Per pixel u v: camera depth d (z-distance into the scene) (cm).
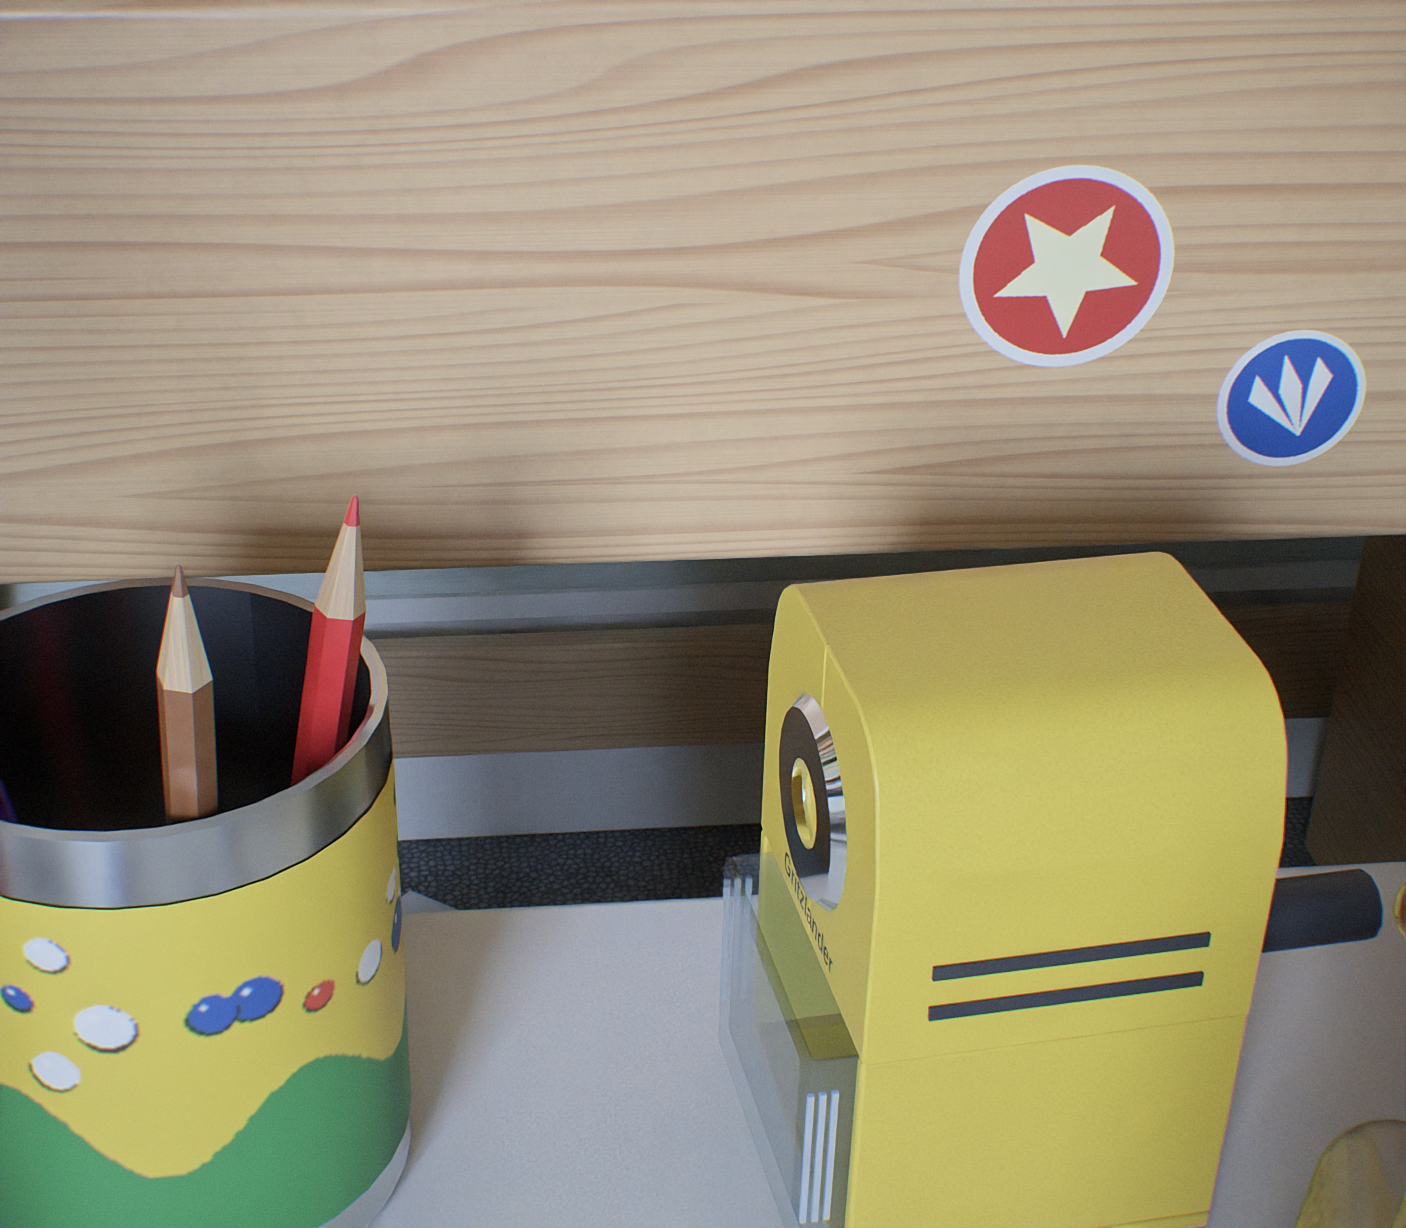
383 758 35.5
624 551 46.8
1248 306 45.5
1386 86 43.5
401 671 156.7
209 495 45.1
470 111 41.7
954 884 34.1
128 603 38.6
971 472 46.8
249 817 32.9
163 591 38.6
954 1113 36.6
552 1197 39.9
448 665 156.9
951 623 36.0
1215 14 42.3
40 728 38.9
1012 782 33.8
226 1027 34.4
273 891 33.7
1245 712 34.6
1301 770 175.0
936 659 35.1
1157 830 34.6
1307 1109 42.2
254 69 40.9
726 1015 44.1
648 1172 40.4
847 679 34.5
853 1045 42.7
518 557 46.6
